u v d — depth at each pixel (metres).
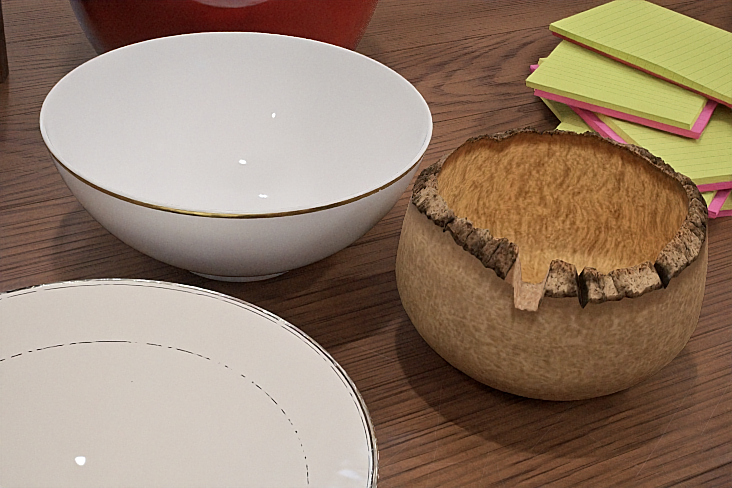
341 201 0.613
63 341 0.576
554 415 0.620
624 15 0.952
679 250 0.573
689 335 0.604
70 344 0.576
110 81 0.748
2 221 0.743
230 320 0.580
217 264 0.635
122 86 0.756
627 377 0.582
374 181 0.737
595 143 0.663
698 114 0.834
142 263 0.714
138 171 0.749
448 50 1.009
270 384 0.556
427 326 0.599
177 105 0.780
